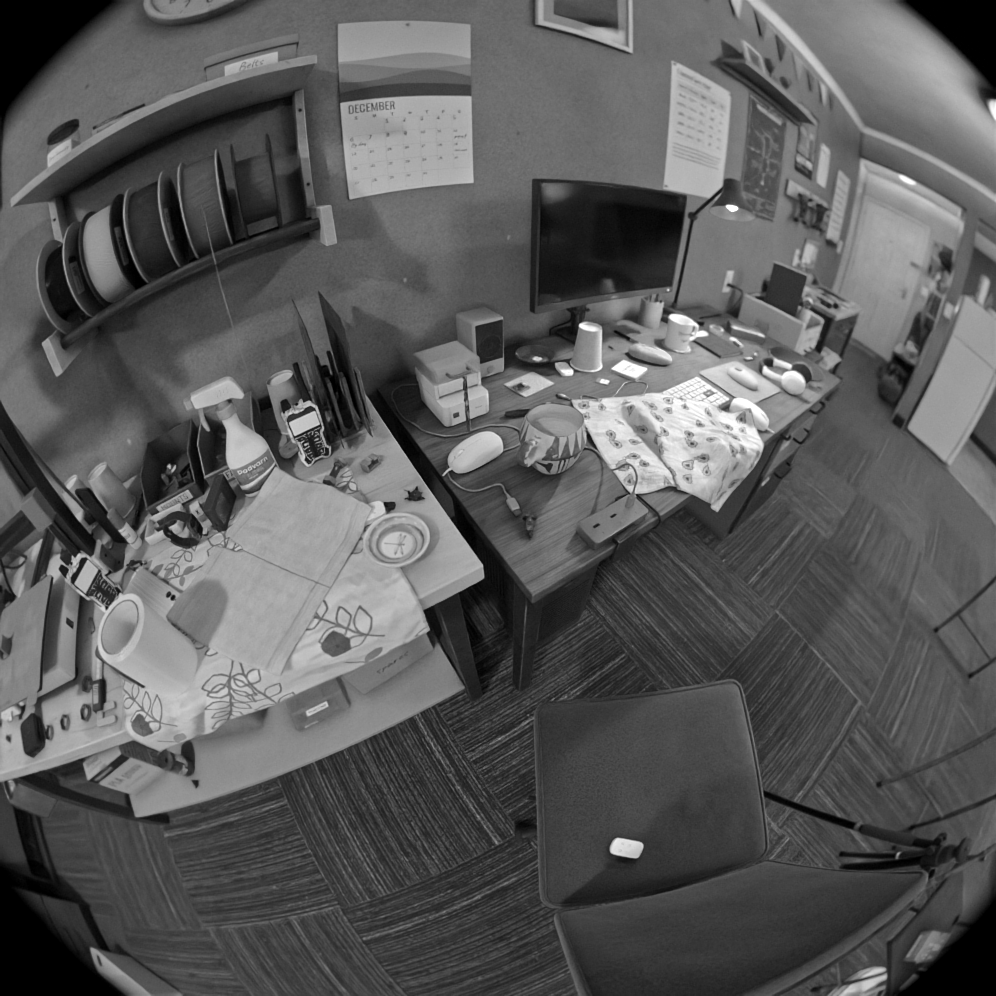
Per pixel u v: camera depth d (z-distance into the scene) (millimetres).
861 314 3472
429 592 505
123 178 296
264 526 569
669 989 124
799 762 867
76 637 380
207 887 525
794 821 723
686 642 1232
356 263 744
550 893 442
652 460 760
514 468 753
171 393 654
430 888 697
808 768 842
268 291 668
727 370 1059
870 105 735
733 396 956
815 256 1851
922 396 2081
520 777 951
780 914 192
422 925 604
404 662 983
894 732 821
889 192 2122
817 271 2017
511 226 878
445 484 735
